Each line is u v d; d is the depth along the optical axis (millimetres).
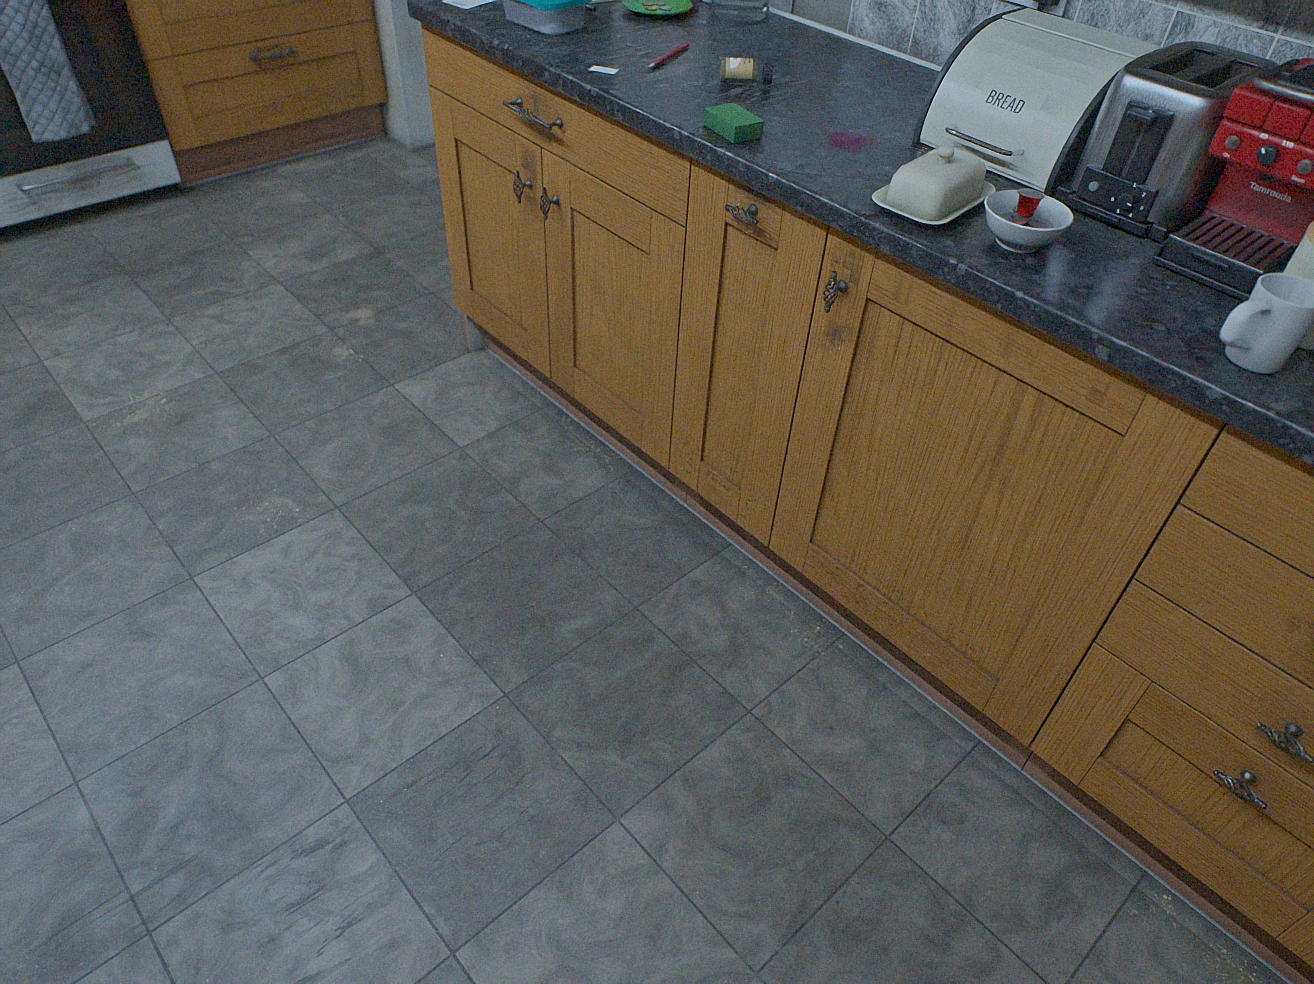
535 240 1994
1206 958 1445
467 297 2361
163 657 1757
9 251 2810
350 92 3333
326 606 1868
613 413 2068
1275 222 1193
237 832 1514
